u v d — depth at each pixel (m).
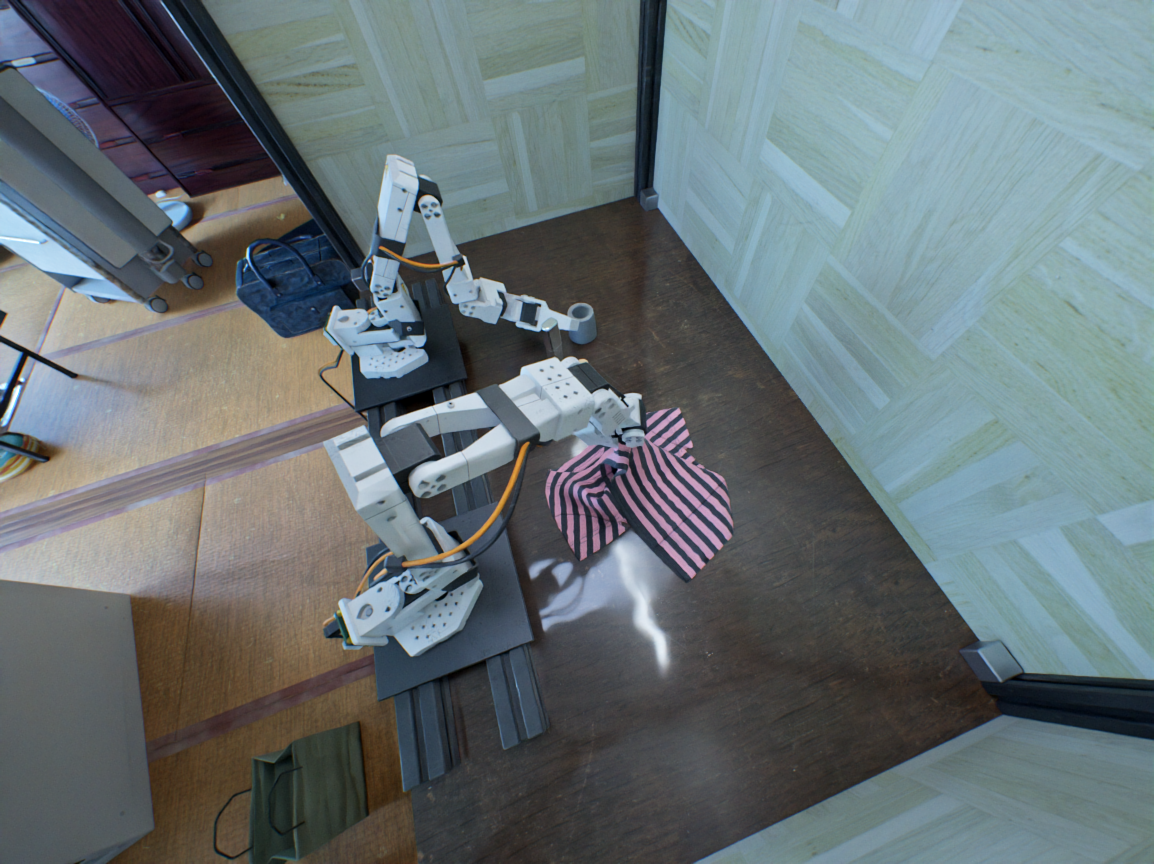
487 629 0.408
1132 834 0.218
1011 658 0.386
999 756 0.328
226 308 1.982
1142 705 0.277
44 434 1.681
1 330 2.008
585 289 0.698
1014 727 0.360
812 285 0.477
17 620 1.044
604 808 0.373
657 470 0.507
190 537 1.424
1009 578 0.367
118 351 1.888
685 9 0.530
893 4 0.306
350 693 1.166
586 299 0.686
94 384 1.798
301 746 0.922
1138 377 0.248
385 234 0.421
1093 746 0.296
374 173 0.636
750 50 0.450
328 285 1.723
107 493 1.532
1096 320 0.258
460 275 0.493
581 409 0.282
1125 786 0.250
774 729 0.393
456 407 0.262
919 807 0.306
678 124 0.633
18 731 0.930
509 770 0.390
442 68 0.561
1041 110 0.250
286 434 1.611
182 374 1.794
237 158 2.414
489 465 0.256
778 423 0.551
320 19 0.487
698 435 0.550
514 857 0.361
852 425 0.489
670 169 0.701
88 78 1.975
